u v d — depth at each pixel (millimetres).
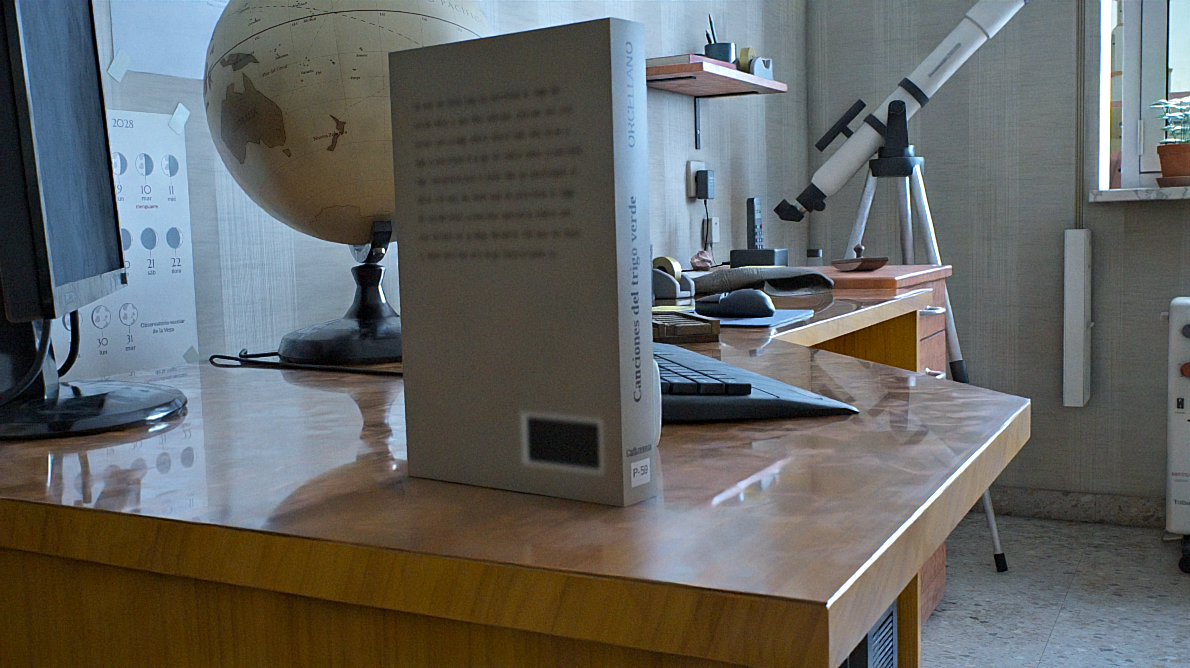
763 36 3139
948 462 624
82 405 825
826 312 1636
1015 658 2249
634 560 461
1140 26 3087
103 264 963
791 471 614
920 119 3328
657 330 1274
